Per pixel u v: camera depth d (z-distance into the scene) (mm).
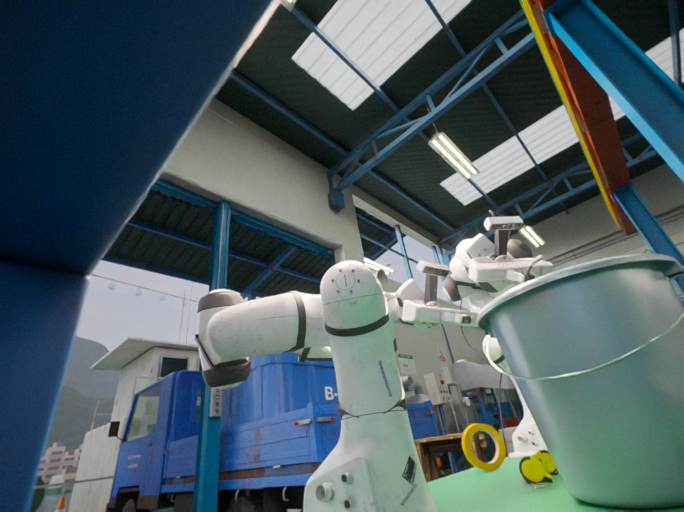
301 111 4915
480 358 7208
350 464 472
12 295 110
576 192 6458
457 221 8045
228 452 2752
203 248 6606
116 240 5898
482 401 4573
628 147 6508
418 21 4067
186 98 73
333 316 543
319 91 4675
